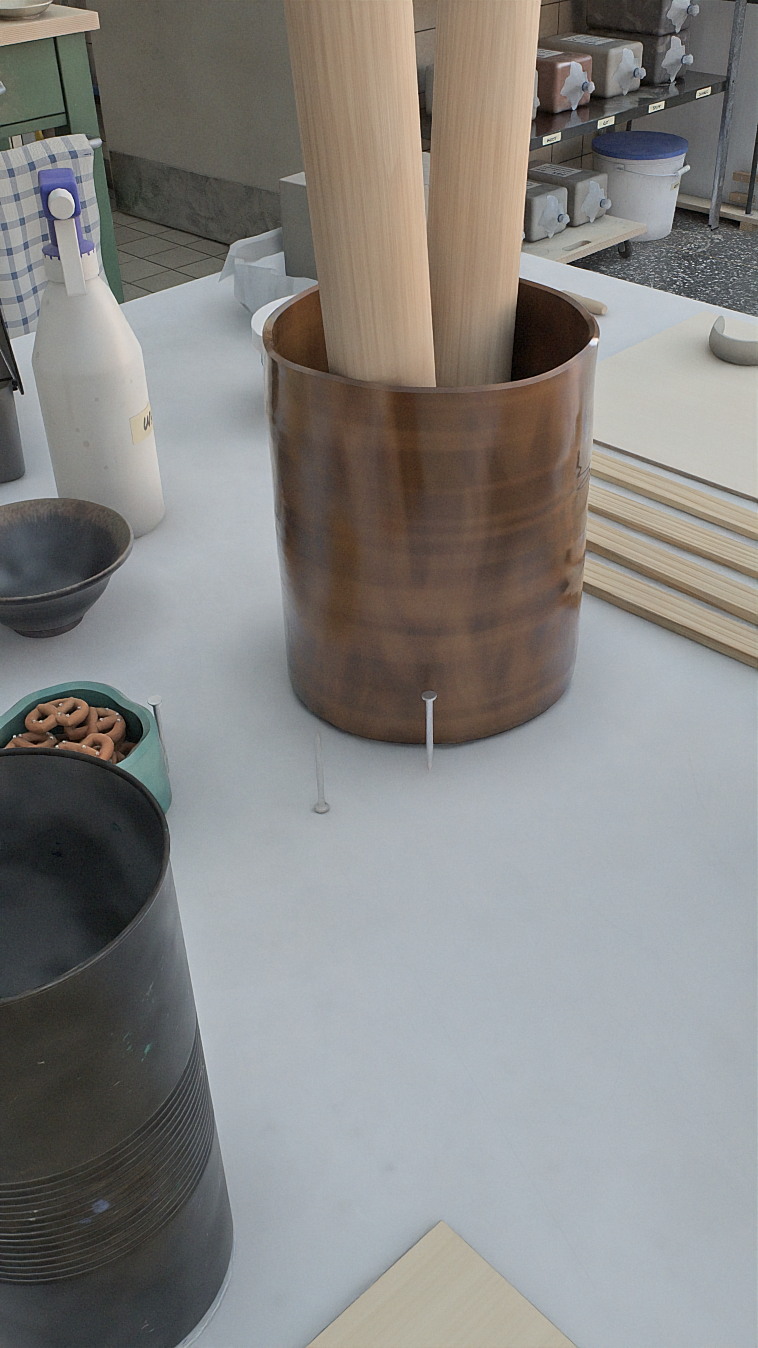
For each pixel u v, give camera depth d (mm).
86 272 795
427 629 647
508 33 598
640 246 3789
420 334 572
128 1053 347
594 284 1283
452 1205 478
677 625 776
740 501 912
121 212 4203
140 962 338
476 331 666
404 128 510
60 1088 335
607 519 895
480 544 620
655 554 840
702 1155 492
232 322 1222
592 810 652
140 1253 392
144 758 622
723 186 3959
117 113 3966
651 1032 539
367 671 671
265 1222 474
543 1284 452
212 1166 421
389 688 672
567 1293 450
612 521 893
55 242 787
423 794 665
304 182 1206
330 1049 536
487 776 676
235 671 759
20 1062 324
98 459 845
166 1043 363
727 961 570
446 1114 510
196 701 735
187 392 1091
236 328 1209
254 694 740
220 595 827
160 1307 414
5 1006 311
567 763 683
